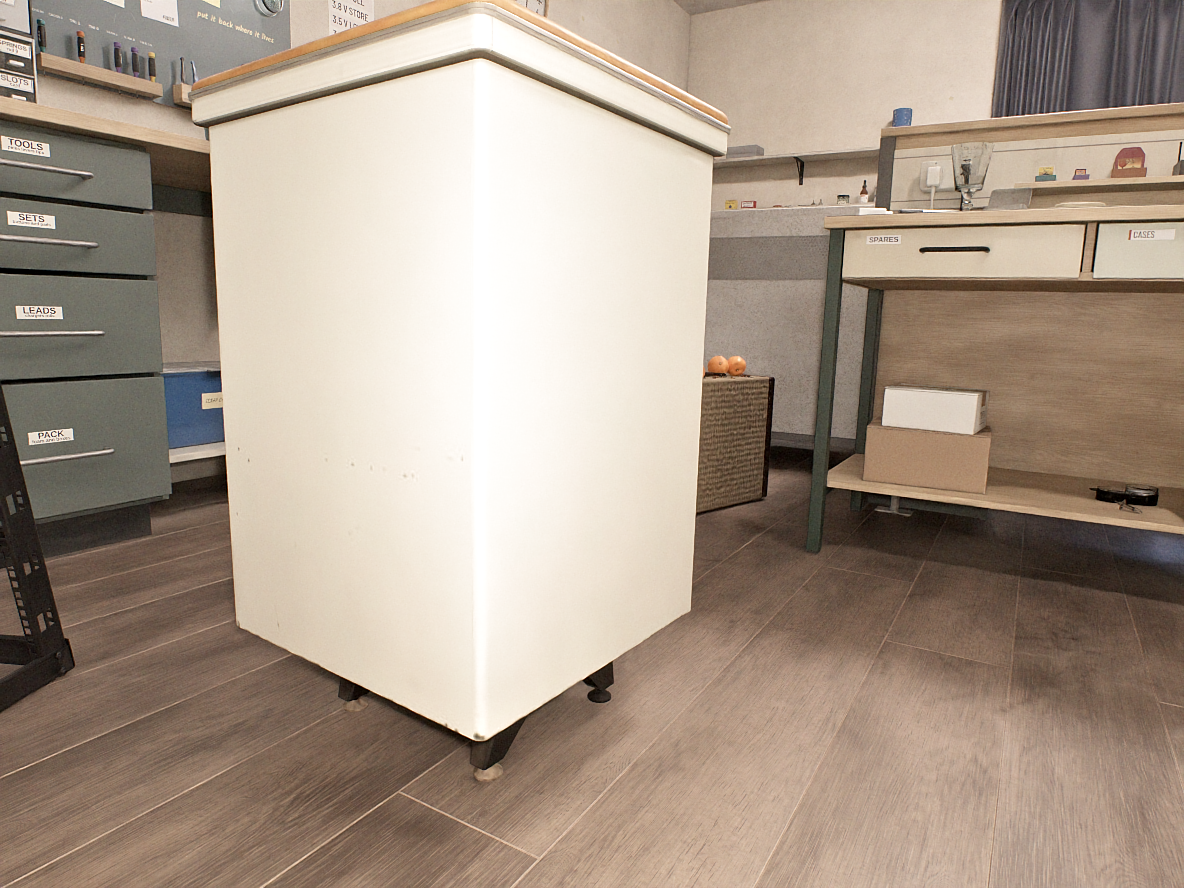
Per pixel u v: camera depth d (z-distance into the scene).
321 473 0.790
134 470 1.609
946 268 1.502
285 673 1.083
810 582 1.531
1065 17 3.745
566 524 0.766
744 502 2.200
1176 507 1.538
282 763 0.865
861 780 0.864
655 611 0.948
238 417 0.874
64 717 0.943
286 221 0.772
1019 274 1.437
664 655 1.180
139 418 1.607
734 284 2.731
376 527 0.747
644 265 0.829
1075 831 0.778
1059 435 1.884
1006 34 3.858
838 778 0.867
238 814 0.774
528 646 0.738
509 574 0.701
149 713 0.961
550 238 0.691
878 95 4.384
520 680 0.734
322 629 0.826
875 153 4.358
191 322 2.256
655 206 0.833
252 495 0.877
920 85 4.262
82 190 1.458
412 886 0.684
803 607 1.394
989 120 1.859
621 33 4.192
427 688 0.732
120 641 1.167
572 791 0.832
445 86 0.620
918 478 1.670
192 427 1.874
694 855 0.735
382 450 0.726
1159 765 0.900
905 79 4.298
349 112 0.694
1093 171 1.762
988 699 1.060
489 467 0.660
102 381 1.533
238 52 2.264
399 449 0.711
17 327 1.389
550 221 0.688
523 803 0.808
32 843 0.716
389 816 0.780
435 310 0.659
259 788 0.818
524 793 0.826
